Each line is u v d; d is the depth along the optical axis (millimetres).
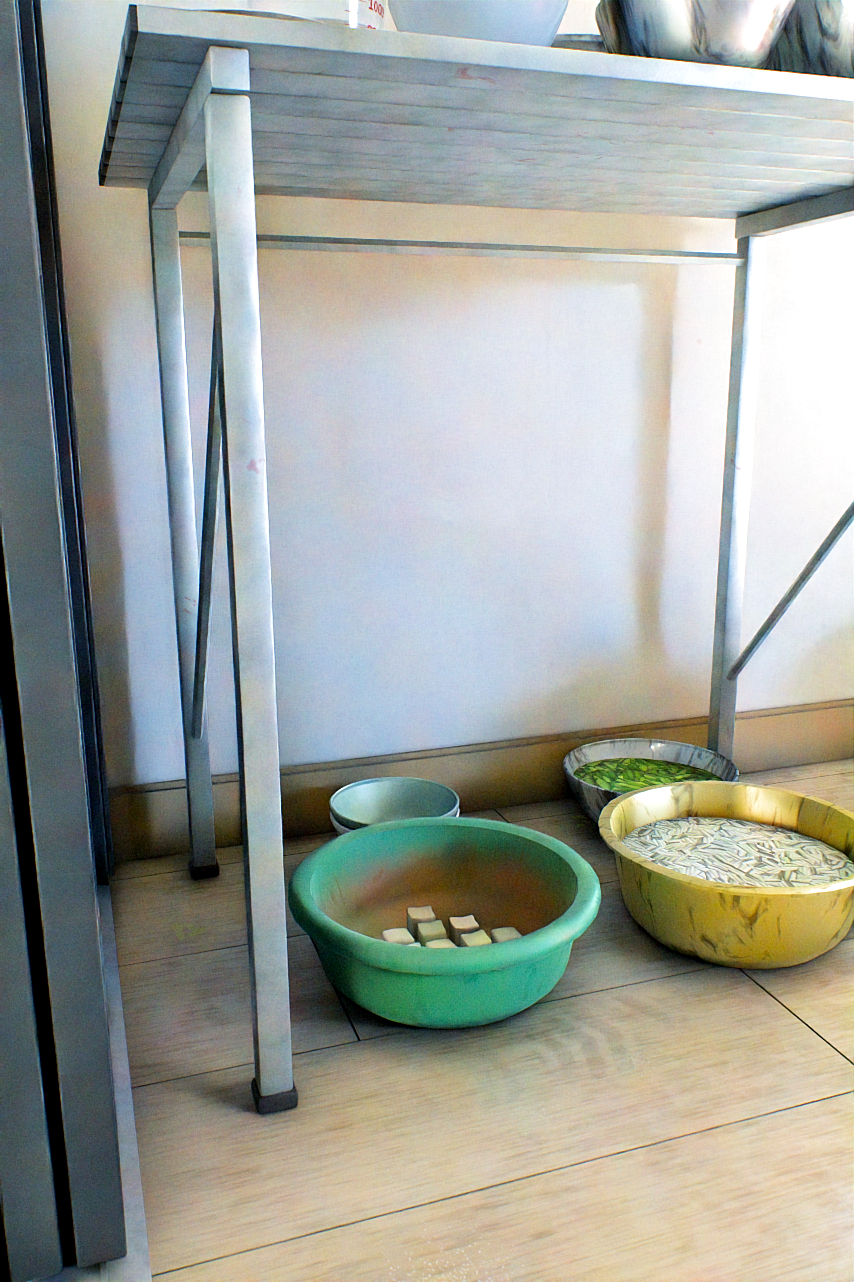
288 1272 611
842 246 1282
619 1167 692
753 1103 753
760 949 896
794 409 1311
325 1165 696
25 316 485
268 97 681
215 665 1145
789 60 799
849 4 758
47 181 933
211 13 567
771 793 1079
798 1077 781
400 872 1015
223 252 609
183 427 1002
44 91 936
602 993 892
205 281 1054
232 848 1184
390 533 1176
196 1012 870
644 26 694
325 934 815
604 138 799
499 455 1198
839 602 1401
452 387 1162
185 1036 837
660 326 1227
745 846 1013
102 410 1050
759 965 912
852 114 735
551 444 1216
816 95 693
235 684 686
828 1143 712
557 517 1239
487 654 1249
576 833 1217
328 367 1113
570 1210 656
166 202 925
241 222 609
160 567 1103
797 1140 715
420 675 1227
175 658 1129
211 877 1113
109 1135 592
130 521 1083
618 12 703
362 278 1104
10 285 481
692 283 1228
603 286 1193
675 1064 797
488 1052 813
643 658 1321
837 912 897
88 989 568
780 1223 644
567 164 889
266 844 701
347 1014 867
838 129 777
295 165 884
